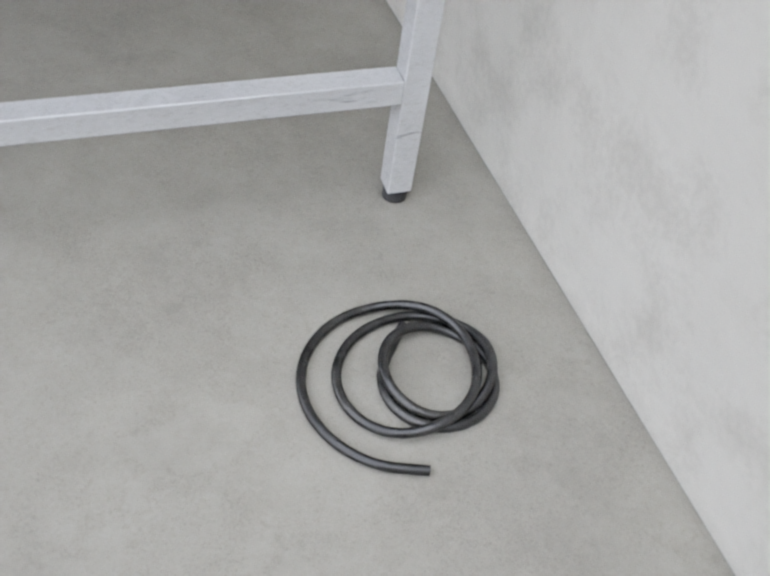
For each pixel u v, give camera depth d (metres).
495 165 1.417
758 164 0.874
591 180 1.161
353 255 1.286
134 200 1.313
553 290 1.282
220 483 1.026
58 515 0.980
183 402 1.093
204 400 1.098
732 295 0.942
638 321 1.114
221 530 0.989
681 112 0.969
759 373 0.923
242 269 1.246
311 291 1.233
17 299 1.170
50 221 1.268
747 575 0.997
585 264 1.211
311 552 0.983
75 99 1.105
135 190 1.327
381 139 1.465
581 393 1.166
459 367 1.173
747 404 0.948
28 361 1.109
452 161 1.448
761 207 0.880
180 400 1.094
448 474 1.066
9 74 1.475
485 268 1.297
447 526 1.021
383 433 1.080
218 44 1.593
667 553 1.028
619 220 1.116
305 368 1.132
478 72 1.418
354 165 1.416
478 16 1.385
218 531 0.988
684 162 0.979
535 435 1.115
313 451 1.067
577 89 1.156
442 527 1.019
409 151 1.296
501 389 1.157
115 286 1.202
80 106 1.097
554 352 1.207
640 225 1.076
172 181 1.348
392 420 1.108
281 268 1.255
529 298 1.267
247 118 1.167
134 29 1.596
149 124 1.129
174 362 1.131
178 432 1.065
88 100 1.106
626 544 1.030
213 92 1.143
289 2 1.707
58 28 1.574
